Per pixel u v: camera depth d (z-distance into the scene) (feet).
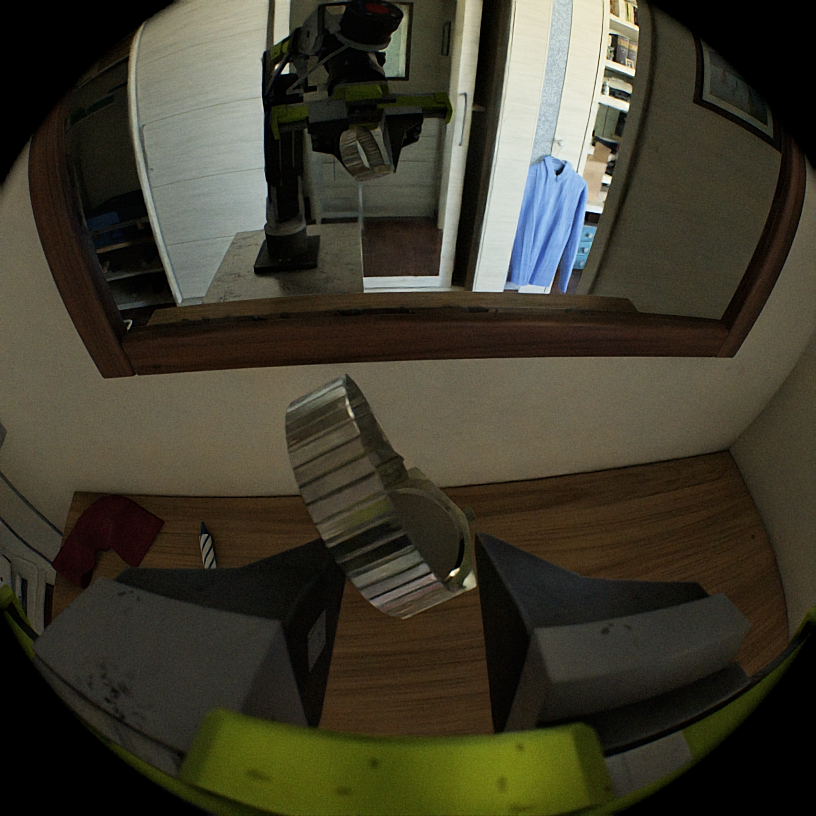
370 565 0.245
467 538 0.353
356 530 0.244
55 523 1.673
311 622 0.217
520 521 1.465
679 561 1.330
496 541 0.332
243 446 1.237
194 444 1.205
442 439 1.317
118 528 1.246
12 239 0.531
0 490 1.385
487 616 0.277
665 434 1.497
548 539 1.415
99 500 1.356
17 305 0.675
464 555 0.348
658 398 1.290
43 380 0.890
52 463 1.217
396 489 0.376
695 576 1.277
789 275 0.868
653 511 1.493
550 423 1.319
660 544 1.388
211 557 1.246
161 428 1.126
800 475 1.203
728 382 1.275
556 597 0.202
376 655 1.115
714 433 1.576
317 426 0.270
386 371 1.053
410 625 1.190
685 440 1.572
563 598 0.200
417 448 1.341
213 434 1.175
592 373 1.146
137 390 0.990
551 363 1.095
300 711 0.177
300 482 0.251
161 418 1.091
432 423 1.245
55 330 0.776
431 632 1.176
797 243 0.764
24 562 1.110
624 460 1.614
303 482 0.251
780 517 1.310
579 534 1.429
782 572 1.207
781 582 1.175
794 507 1.218
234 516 1.407
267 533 1.375
